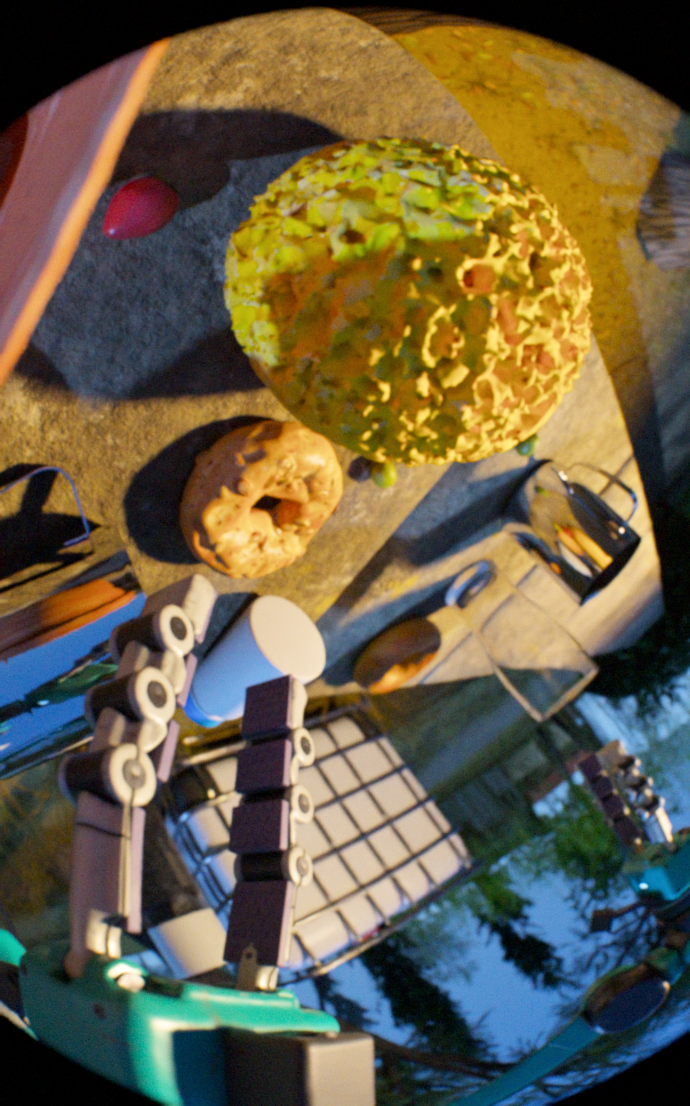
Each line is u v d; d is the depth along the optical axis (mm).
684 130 768
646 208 1117
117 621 172
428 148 107
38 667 156
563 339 139
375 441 163
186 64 75
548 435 400
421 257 107
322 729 2456
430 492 387
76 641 164
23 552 200
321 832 1983
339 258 110
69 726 168
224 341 190
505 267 111
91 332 152
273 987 109
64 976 61
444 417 148
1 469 165
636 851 380
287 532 272
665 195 1026
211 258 158
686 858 312
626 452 539
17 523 188
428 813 2237
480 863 2086
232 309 150
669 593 3784
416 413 137
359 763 2345
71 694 164
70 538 189
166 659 131
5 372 50
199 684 327
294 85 107
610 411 435
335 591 388
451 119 145
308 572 349
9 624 155
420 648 486
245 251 132
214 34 59
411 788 2315
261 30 68
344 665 502
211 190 134
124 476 209
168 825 2154
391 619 484
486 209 101
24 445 166
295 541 277
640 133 793
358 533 349
